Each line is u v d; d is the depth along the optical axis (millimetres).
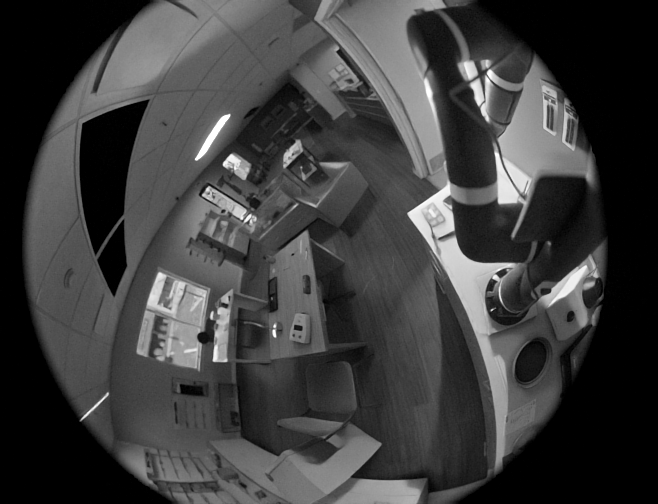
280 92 6220
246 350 2656
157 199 1794
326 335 1077
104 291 821
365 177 2542
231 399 2064
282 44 1250
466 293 452
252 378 2211
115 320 1171
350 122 4029
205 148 2935
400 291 1464
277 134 7888
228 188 5445
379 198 2155
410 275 1461
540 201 72
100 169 360
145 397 982
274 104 6674
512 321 262
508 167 370
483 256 235
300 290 1326
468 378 673
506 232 182
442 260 574
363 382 1243
